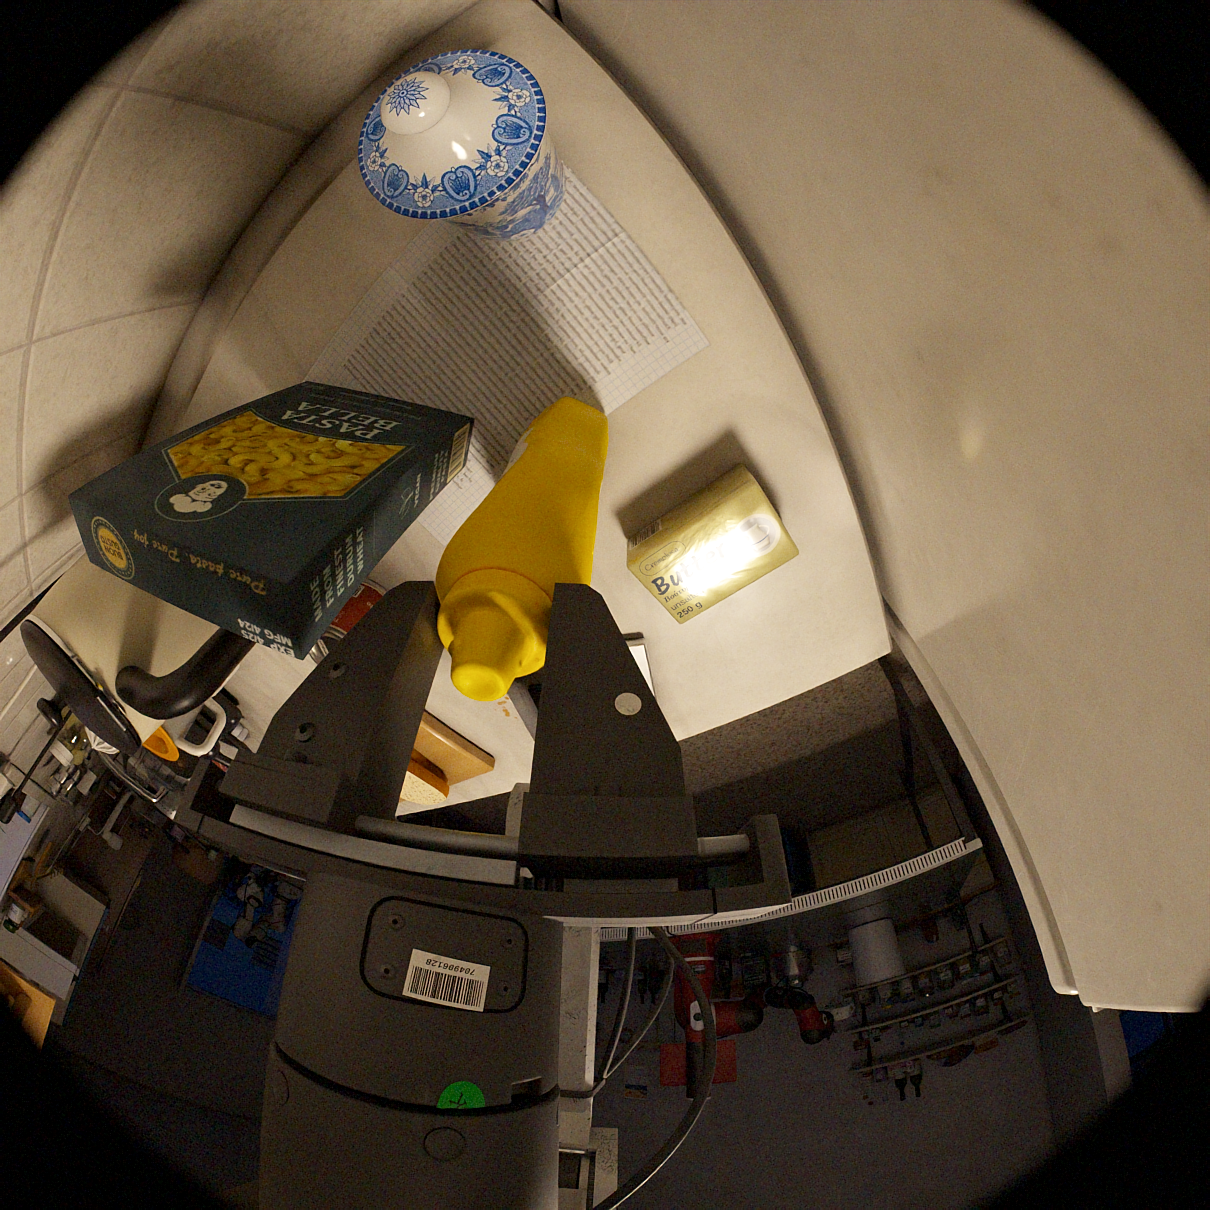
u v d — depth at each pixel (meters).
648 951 1.440
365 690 0.102
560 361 0.236
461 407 0.254
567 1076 0.172
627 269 0.202
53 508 0.170
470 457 0.275
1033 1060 0.676
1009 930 1.404
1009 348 0.070
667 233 0.189
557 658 0.113
